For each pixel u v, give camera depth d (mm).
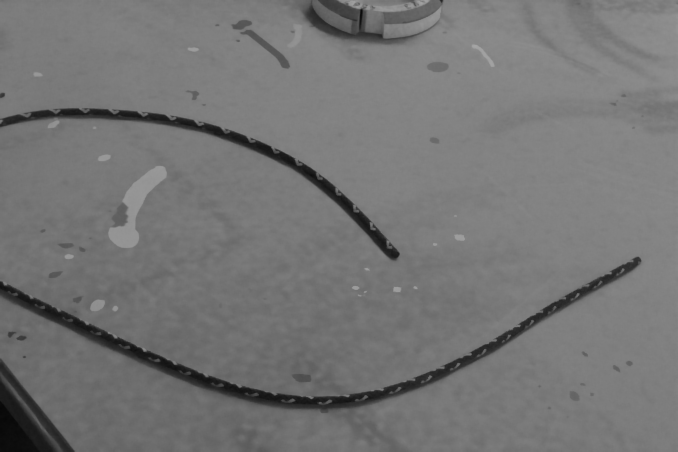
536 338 497
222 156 567
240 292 506
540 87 618
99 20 639
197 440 451
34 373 470
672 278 525
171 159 563
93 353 478
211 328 491
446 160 573
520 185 563
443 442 457
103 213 535
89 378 469
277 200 547
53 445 449
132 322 491
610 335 500
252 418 460
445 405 469
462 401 471
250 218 538
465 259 527
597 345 496
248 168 562
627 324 505
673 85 625
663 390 481
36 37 625
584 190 563
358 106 599
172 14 646
